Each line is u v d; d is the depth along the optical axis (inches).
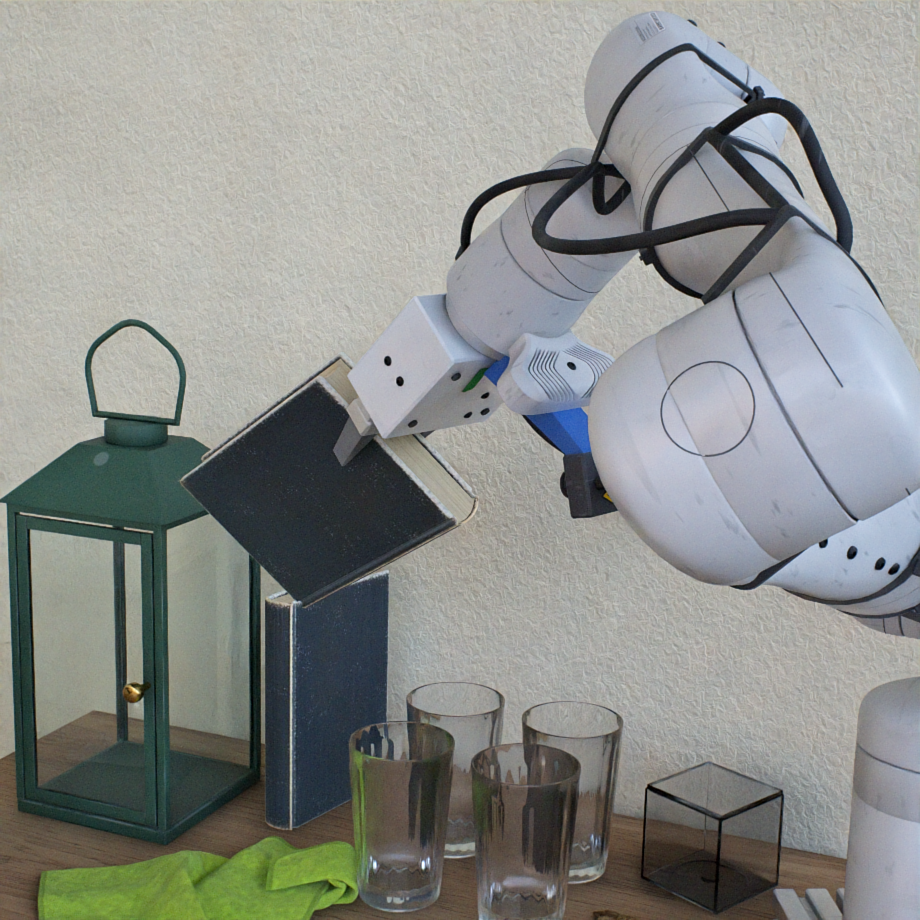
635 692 53.09
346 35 53.08
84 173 58.24
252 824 52.16
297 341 55.90
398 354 36.29
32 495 50.17
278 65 54.29
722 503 20.39
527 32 50.56
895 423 19.76
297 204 54.94
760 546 20.89
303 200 54.82
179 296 57.53
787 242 22.32
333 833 51.65
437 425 38.08
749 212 22.39
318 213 54.68
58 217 59.05
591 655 53.49
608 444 20.82
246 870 47.69
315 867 46.85
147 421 51.31
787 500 20.33
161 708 49.53
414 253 53.49
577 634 53.56
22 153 59.19
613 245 24.25
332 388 38.73
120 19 56.48
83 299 59.25
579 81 50.16
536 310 34.50
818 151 22.84
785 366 19.94
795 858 50.68
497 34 50.97
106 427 51.02
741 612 51.11
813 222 22.27
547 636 54.03
